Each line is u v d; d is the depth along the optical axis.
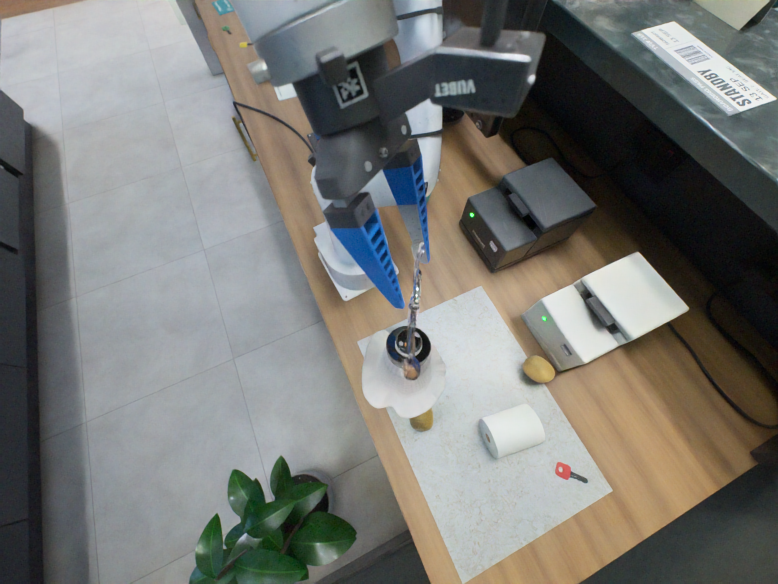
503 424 0.480
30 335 1.354
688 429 0.529
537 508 0.486
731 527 0.472
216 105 1.963
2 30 2.290
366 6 0.141
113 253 1.547
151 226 1.608
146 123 1.903
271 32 0.146
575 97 0.746
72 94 2.011
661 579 0.445
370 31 0.146
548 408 0.542
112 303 1.442
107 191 1.699
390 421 0.537
